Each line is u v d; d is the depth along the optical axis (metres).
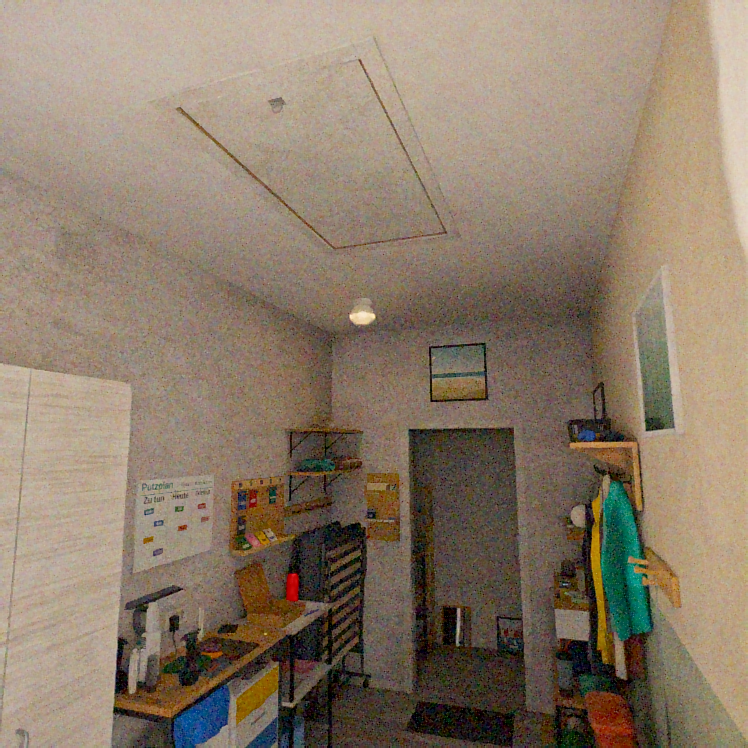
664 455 1.516
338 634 3.703
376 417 4.316
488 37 1.261
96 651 1.493
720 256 0.943
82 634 1.452
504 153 1.761
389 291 3.311
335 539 3.619
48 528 1.373
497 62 1.343
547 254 2.693
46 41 1.263
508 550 4.823
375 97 1.475
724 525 1.008
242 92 1.450
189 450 2.682
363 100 1.488
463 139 1.679
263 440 3.374
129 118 1.559
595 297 3.295
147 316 2.452
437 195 2.030
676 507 1.402
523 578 3.766
